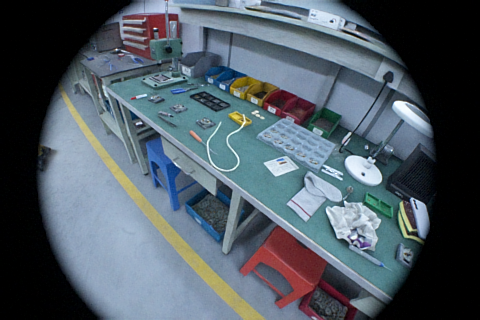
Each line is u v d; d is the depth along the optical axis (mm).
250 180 563
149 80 980
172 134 676
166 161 1026
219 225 1212
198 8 789
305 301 935
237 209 705
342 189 588
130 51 1413
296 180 589
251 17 732
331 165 671
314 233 460
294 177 598
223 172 572
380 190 611
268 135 747
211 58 1130
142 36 1198
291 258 729
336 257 419
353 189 596
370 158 623
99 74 1005
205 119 752
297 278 697
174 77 1045
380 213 531
